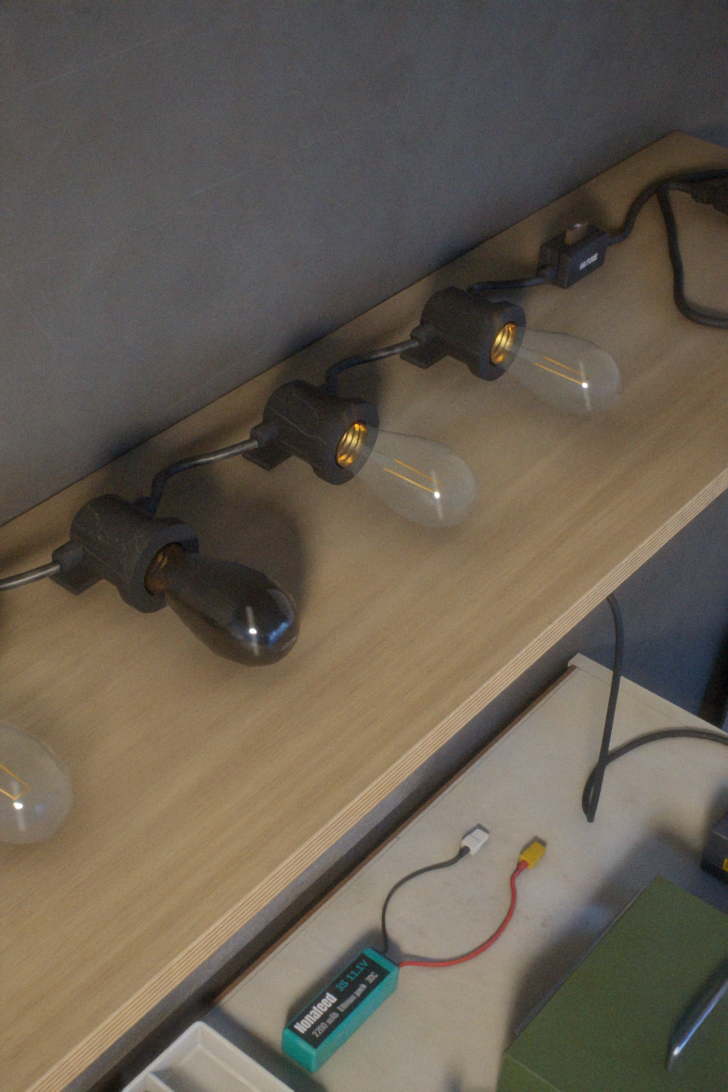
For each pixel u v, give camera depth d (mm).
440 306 934
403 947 1287
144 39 746
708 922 1224
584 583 803
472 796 1419
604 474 878
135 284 816
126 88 750
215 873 646
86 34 715
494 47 987
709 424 922
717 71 1260
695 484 875
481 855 1367
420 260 1027
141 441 877
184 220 825
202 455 842
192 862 650
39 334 776
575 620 801
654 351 982
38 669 733
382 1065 1202
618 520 846
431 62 940
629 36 1120
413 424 905
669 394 945
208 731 708
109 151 759
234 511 833
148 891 637
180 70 774
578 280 1043
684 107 1240
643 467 885
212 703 722
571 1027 1144
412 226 1002
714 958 1198
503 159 1055
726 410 935
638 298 1032
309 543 816
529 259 1065
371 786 690
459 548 820
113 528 752
